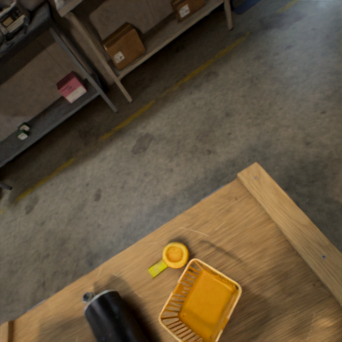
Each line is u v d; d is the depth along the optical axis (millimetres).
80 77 2570
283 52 1855
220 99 1900
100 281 678
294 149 1431
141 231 1612
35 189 2392
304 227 507
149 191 1752
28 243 2041
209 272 551
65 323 660
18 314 1713
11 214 2359
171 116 2052
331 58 1636
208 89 2018
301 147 1418
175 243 595
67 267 1732
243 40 2135
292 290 478
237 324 490
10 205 2444
